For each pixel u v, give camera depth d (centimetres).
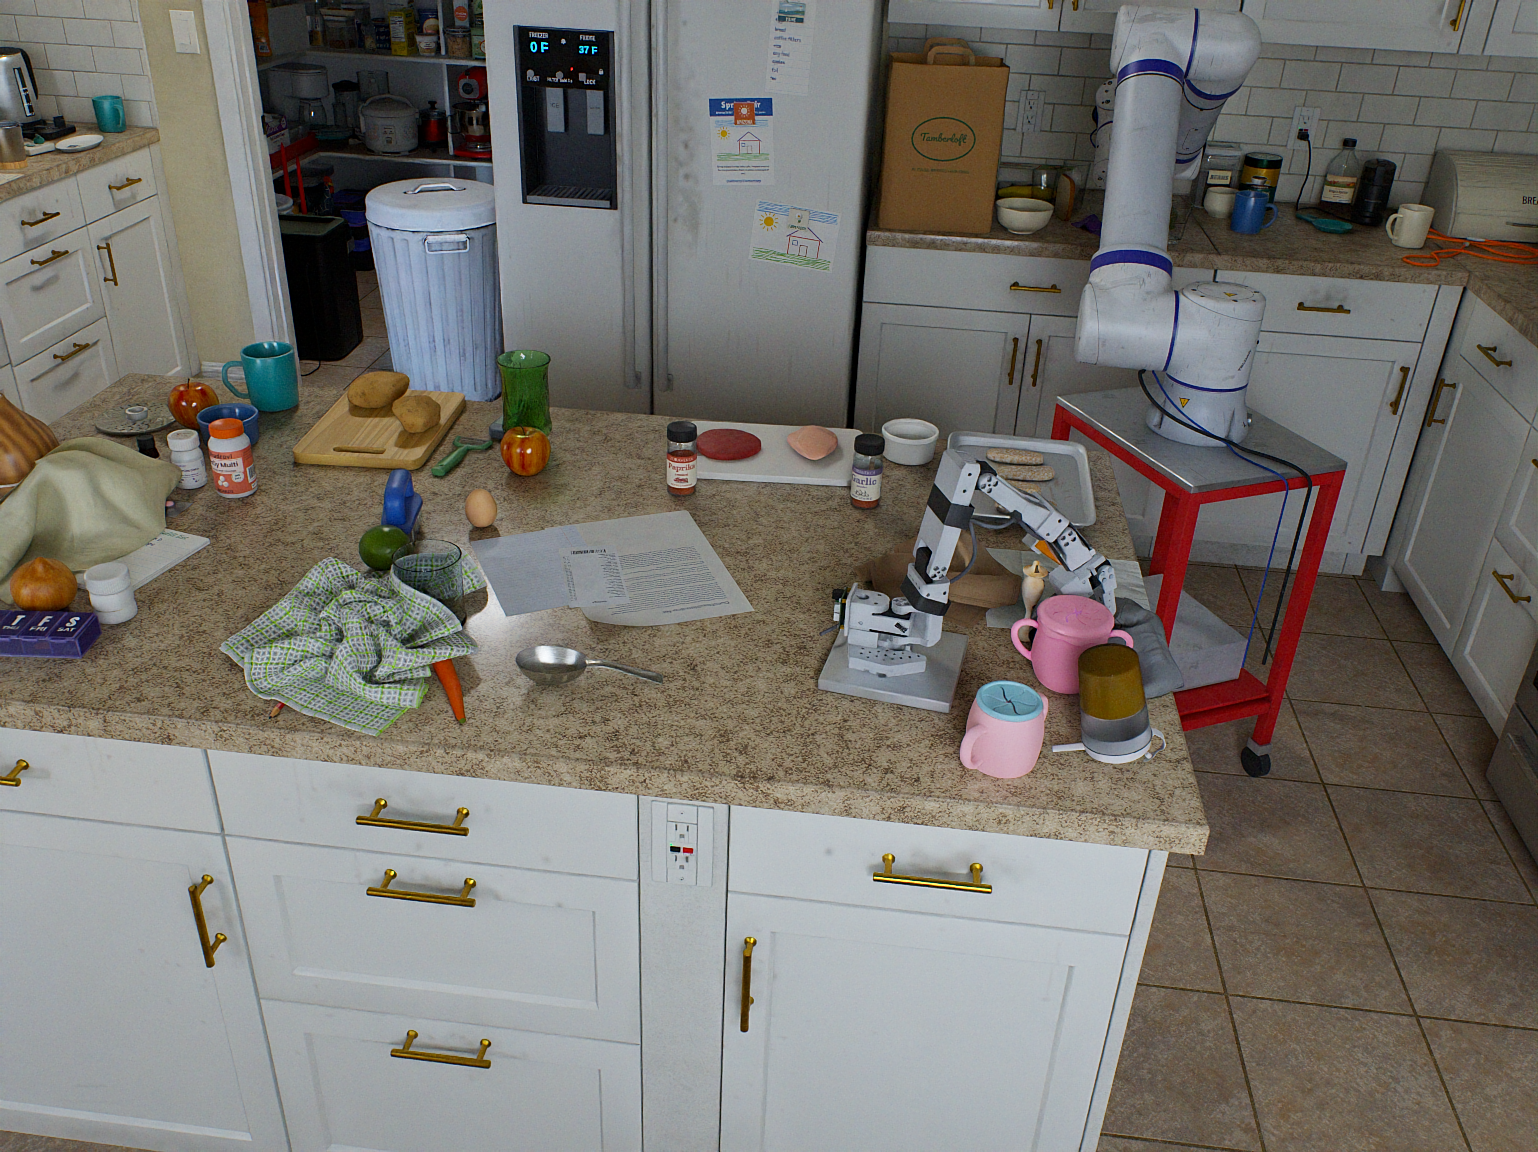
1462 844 272.9
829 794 137.2
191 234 422.9
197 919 156.5
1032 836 136.7
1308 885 260.2
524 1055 166.9
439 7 547.5
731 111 308.1
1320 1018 230.4
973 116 319.9
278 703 144.6
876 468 194.3
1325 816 279.2
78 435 205.9
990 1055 158.3
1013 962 150.6
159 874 160.0
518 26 304.4
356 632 147.5
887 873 141.5
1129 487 359.9
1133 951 146.6
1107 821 134.7
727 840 146.1
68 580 159.2
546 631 161.0
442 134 585.7
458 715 143.6
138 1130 184.0
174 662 152.1
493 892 153.8
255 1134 181.3
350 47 560.3
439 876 153.6
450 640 152.2
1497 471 300.1
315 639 151.0
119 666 150.9
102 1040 176.6
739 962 154.6
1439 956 244.6
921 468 207.2
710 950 154.2
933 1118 164.8
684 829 144.9
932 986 153.9
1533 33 322.3
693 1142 171.3
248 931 161.9
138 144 397.7
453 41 547.3
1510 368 296.6
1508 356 298.1
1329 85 361.9
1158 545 308.3
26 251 353.8
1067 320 338.8
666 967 156.4
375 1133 179.4
